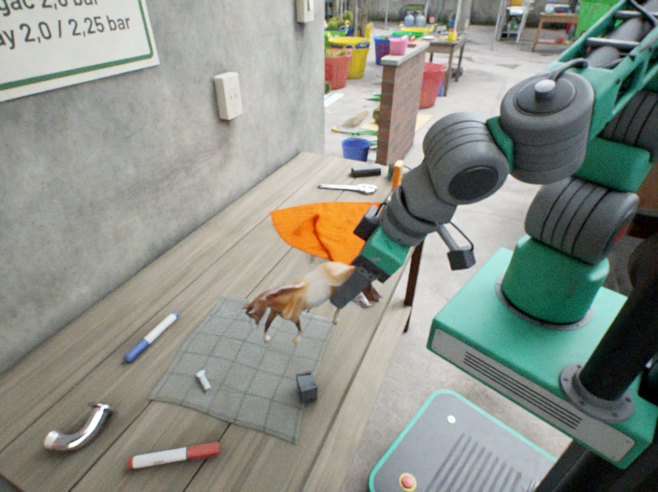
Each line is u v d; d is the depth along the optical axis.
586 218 0.528
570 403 0.510
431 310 1.980
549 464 1.105
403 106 3.165
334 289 0.549
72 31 0.682
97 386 0.689
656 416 0.494
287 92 1.415
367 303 0.843
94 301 0.873
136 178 0.896
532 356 0.573
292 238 1.076
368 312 0.839
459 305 0.663
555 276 0.598
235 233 1.102
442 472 1.090
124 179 0.867
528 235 0.622
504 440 1.165
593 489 0.645
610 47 0.367
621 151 0.513
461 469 1.095
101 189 0.820
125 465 0.576
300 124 1.568
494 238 2.523
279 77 1.342
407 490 1.050
